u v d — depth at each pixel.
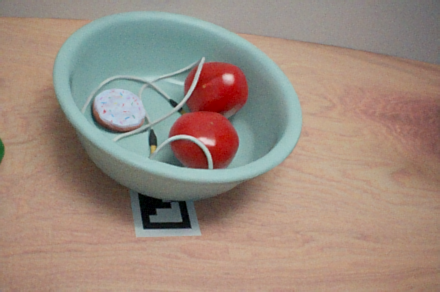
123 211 0.531
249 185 0.618
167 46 0.686
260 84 0.657
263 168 0.497
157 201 0.556
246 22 0.872
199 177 0.462
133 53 0.671
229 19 0.857
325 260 0.566
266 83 0.646
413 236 0.642
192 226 0.545
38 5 0.724
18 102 0.597
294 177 0.654
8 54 0.657
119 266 0.480
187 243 0.527
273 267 0.537
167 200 0.561
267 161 0.506
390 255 0.602
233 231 0.558
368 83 0.910
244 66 0.671
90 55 0.602
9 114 0.578
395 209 0.671
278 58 0.865
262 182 0.629
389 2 0.912
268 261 0.541
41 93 0.622
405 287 0.569
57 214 0.500
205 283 0.497
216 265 0.517
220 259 0.525
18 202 0.494
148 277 0.482
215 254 0.527
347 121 0.791
